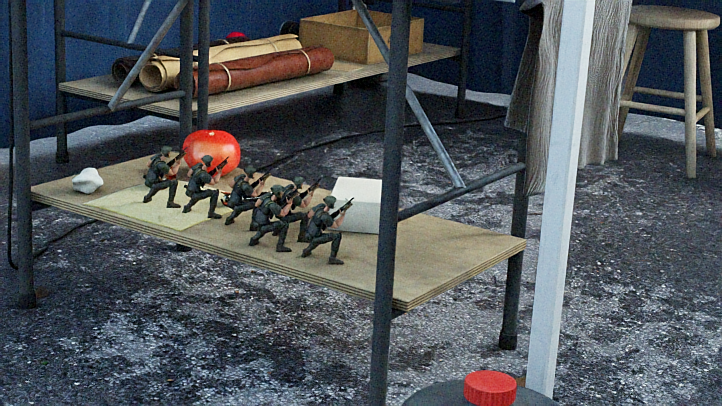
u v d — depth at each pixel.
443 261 2.128
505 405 1.512
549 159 1.568
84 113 2.445
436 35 4.559
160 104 3.152
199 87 3.067
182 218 2.273
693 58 3.587
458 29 4.507
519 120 1.895
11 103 2.450
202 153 2.496
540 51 1.767
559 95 1.541
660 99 4.122
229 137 2.535
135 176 2.521
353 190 2.296
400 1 1.787
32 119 3.495
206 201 2.382
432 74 4.600
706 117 3.831
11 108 2.453
